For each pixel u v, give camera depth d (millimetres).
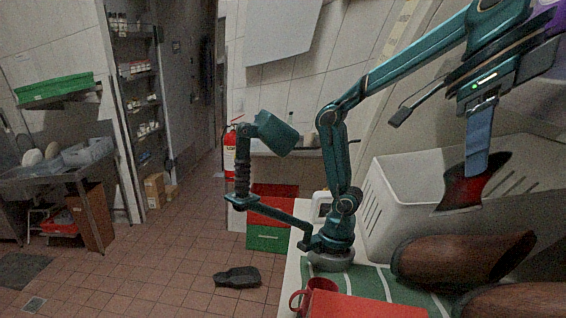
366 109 1013
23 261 3029
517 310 485
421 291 685
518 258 577
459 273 585
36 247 3234
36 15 2010
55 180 2225
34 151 2362
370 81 527
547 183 691
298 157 1962
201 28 3700
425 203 640
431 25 757
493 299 512
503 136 810
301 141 1807
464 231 656
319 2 1381
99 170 2823
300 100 1712
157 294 2223
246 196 525
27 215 3325
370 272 770
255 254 2394
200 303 2071
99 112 2335
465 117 434
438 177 898
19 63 2301
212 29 3872
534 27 406
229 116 1956
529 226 622
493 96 444
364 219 896
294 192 2151
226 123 2000
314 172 1988
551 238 629
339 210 693
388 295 695
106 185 2938
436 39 471
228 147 1989
